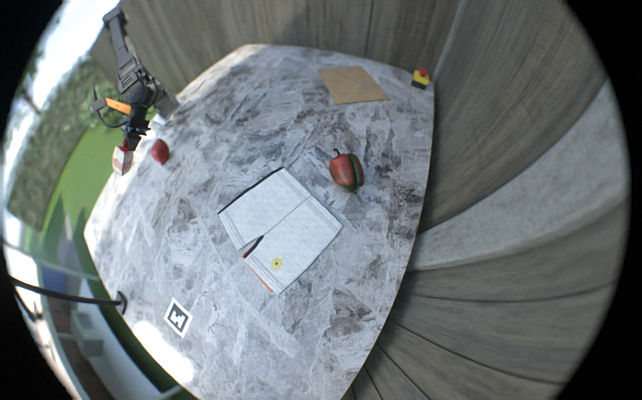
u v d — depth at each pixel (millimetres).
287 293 351
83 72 1397
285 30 880
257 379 260
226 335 305
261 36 957
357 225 411
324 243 390
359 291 349
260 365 277
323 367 277
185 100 658
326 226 404
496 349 96
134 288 331
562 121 77
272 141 525
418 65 772
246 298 346
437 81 770
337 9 666
